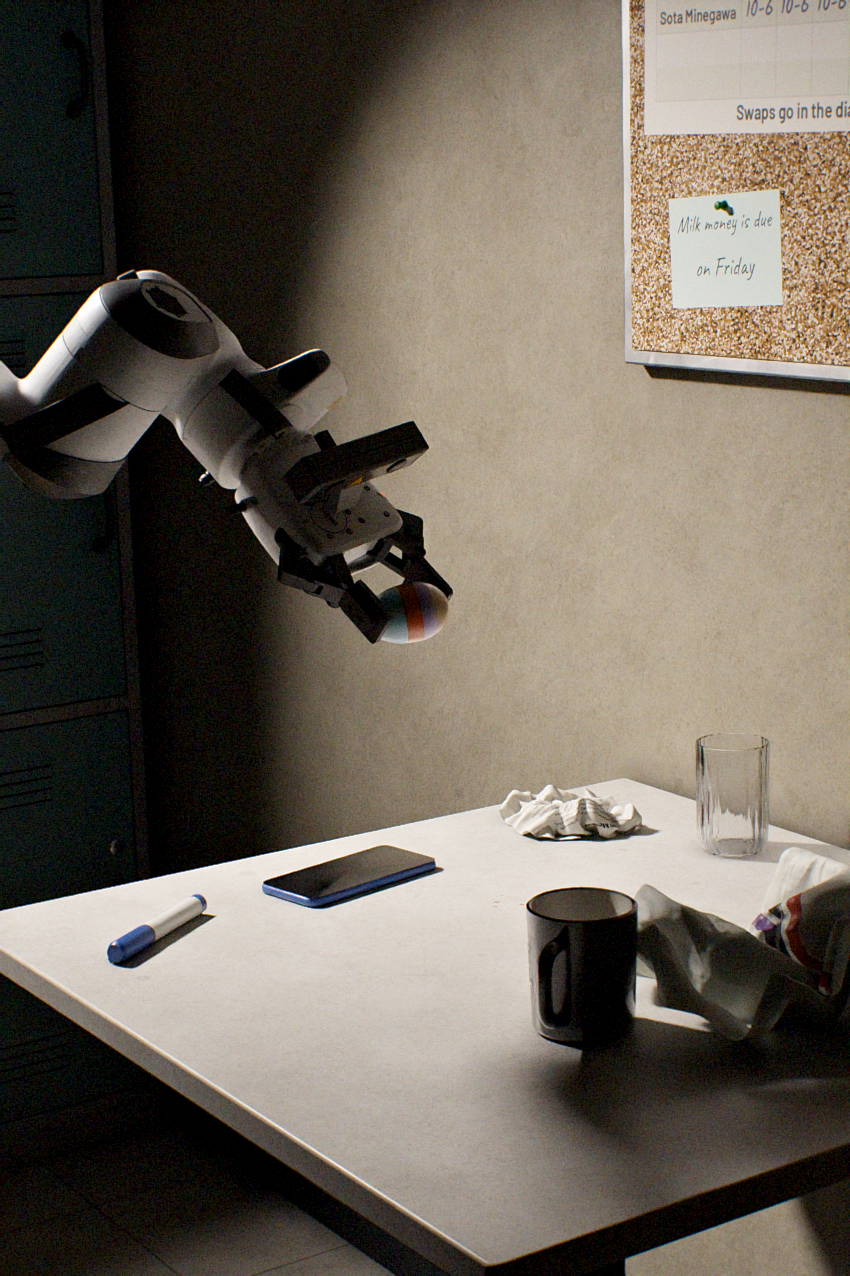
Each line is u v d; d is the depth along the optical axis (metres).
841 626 2.038
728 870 2.005
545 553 2.396
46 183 2.992
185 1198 3.084
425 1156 1.443
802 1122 1.478
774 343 2.030
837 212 1.943
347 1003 1.711
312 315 2.723
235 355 1.800
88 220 3.033
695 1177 1.402
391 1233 1.386
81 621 3.117
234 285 2.870
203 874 2.037
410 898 1.953
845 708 2.048
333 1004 1.710
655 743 2.284
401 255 2.546
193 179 2.922
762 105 2.000
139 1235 2.981
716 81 2.045
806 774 2.103
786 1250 2.221
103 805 3.179
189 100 2.902
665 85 2.103
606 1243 1.341
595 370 2.283
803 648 2.084
